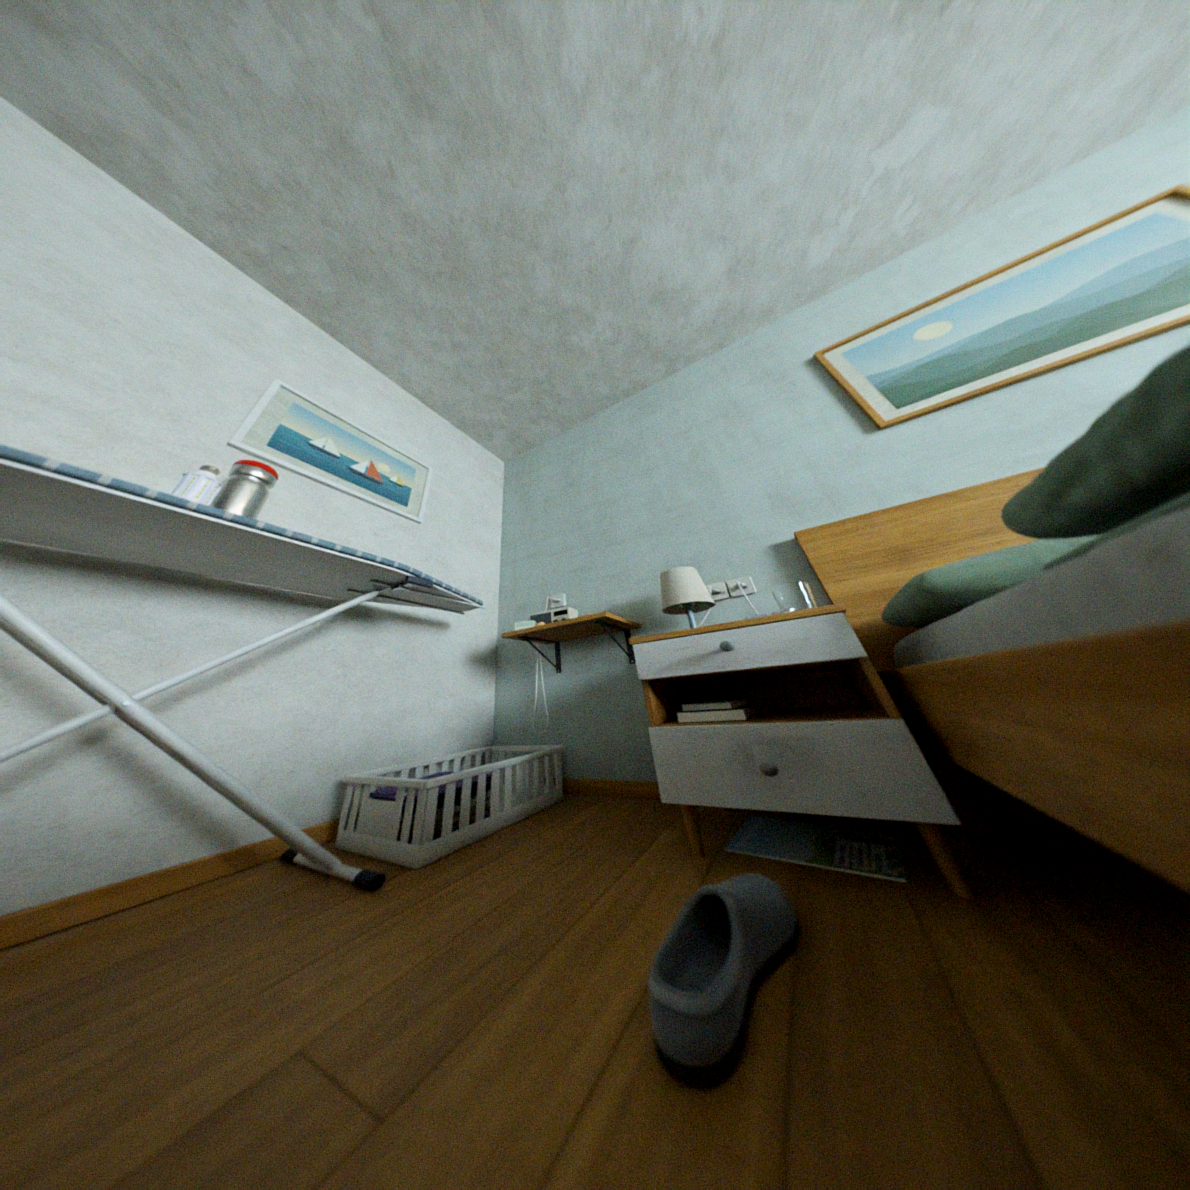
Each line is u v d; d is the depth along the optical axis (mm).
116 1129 266
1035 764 294
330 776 916
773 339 1505
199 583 843
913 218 1236
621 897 521
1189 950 350
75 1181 236
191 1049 327
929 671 444
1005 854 557
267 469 737
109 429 811
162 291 1007
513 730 1364
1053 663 221
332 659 1023
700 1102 253
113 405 832
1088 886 462
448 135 979
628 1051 294
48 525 584
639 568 1371
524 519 1917
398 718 1118
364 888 601
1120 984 320
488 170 1049
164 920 557
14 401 711
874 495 1033
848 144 1053
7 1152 256
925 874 519
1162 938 368
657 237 1233
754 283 1397
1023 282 1055
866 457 1091
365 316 1405
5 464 450
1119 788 212
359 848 764
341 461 1282
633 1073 276
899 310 1245
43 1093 297
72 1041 346
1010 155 1102
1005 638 349
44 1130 269
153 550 689
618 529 1517
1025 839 600
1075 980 327
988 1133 224
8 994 419
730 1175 214
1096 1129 222
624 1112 251
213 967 438
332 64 860
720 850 649
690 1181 213
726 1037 277
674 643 765
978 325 1072
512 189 1091
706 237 1243
